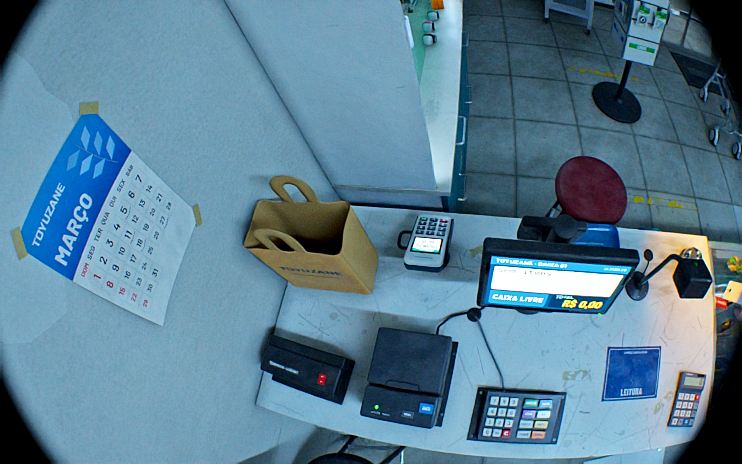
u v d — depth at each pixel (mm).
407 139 867
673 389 520
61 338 323
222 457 650
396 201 1159
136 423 435
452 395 699
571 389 625
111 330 415
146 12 402
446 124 1150
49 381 288
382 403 621
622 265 412
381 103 772
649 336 609
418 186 1049
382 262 887
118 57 380
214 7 545
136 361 458
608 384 598
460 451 633
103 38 343
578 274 454
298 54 680
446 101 1198
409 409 603
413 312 810
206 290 634
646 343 605
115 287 425
